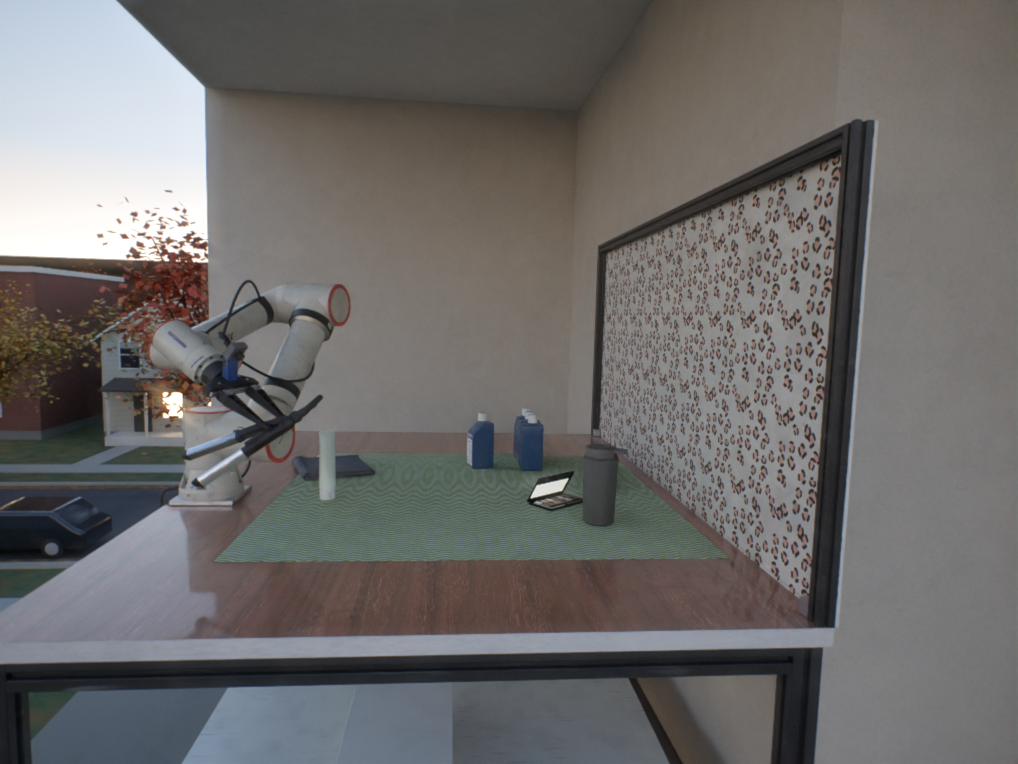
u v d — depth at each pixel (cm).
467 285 362.2
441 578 117.6
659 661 102.6
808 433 110.9
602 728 172.6
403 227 355.2
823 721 137.5
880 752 139.8
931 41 125.1
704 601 110.8
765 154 151.0
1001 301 132.3
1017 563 138.8
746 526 133.5
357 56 291.6
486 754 161.1
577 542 138.2
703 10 188.1
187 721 210.6
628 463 216.9
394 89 333.0
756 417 130.0
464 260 360.7
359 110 346.6
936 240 129.4
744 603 110.4
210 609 103.0
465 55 287.3
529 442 200.3
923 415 132.9
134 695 223.9
